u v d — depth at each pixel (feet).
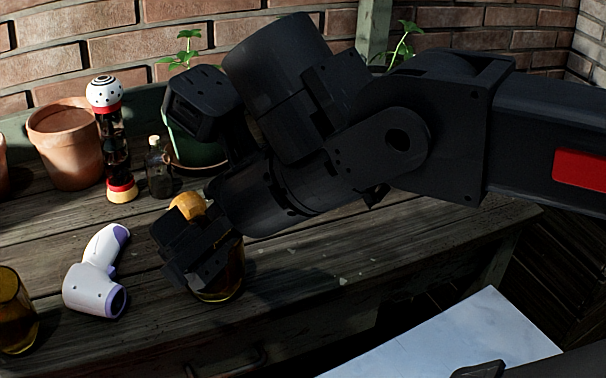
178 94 0.992
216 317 1.794
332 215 2.336
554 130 0.594
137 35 2.763
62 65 2.638
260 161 1.007
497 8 3.911
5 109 2.598
